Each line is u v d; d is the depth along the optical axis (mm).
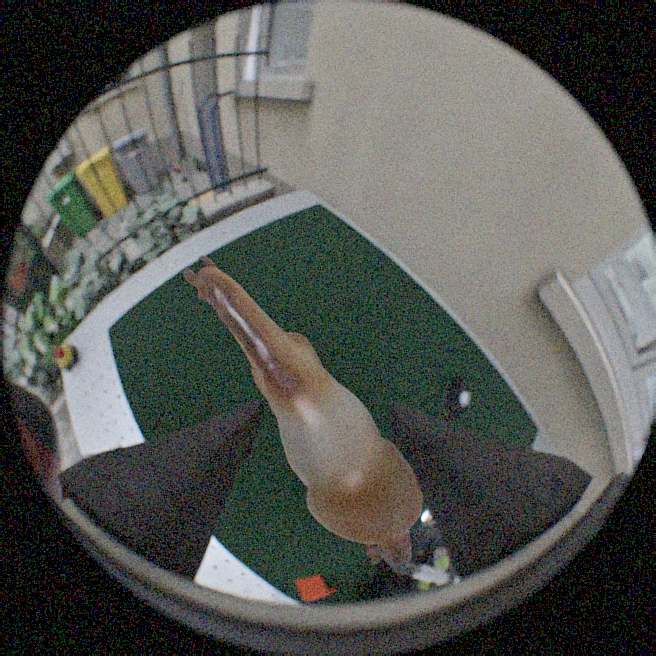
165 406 384
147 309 472
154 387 395
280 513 335
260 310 96
